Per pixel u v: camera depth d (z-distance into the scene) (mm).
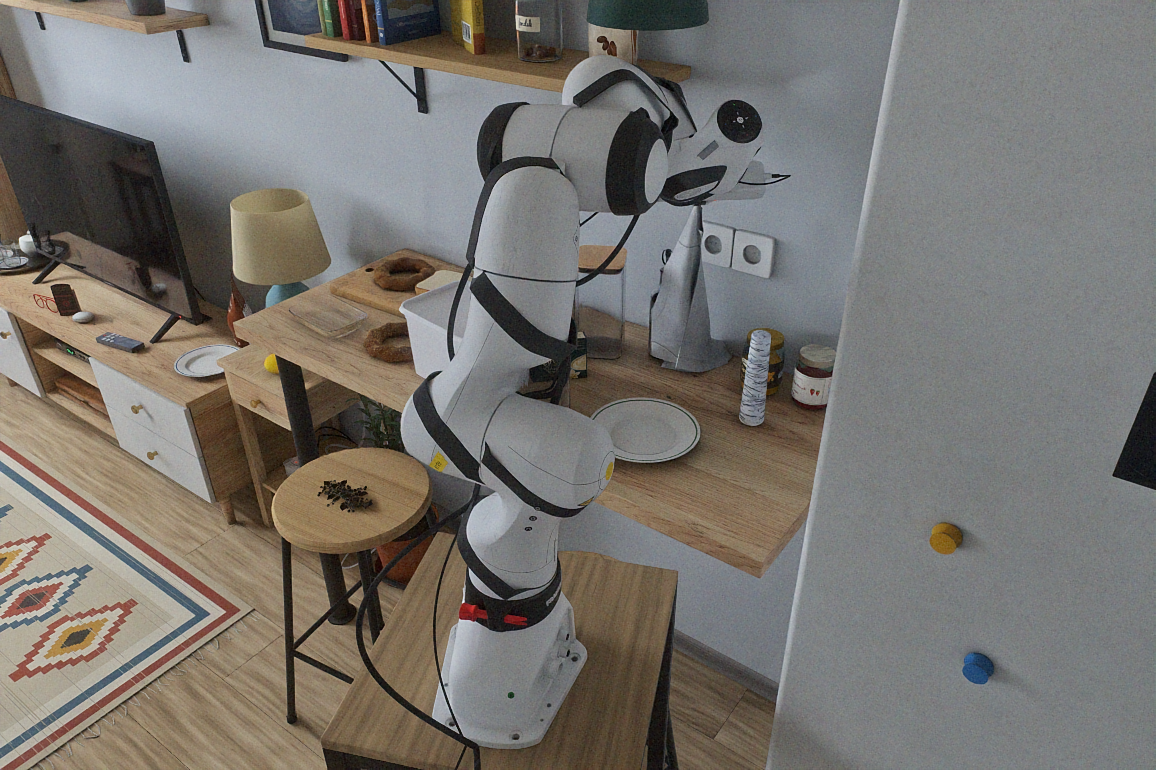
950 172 693
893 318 775
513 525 958
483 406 936
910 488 841
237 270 2246
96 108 2907
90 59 2792
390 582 2181
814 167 1503
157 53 2554
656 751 1455
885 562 897
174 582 2509
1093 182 638
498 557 997
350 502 1789
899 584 898
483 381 922
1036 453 751
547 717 1048
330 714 2131
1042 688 851
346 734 1041
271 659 2276
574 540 2375
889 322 779
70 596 2468
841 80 1413
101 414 2939
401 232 2246
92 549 2630
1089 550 761
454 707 1046
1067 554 775
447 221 2123
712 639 2208
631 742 1029
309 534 1717
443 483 2645
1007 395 744
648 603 1216
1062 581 789
